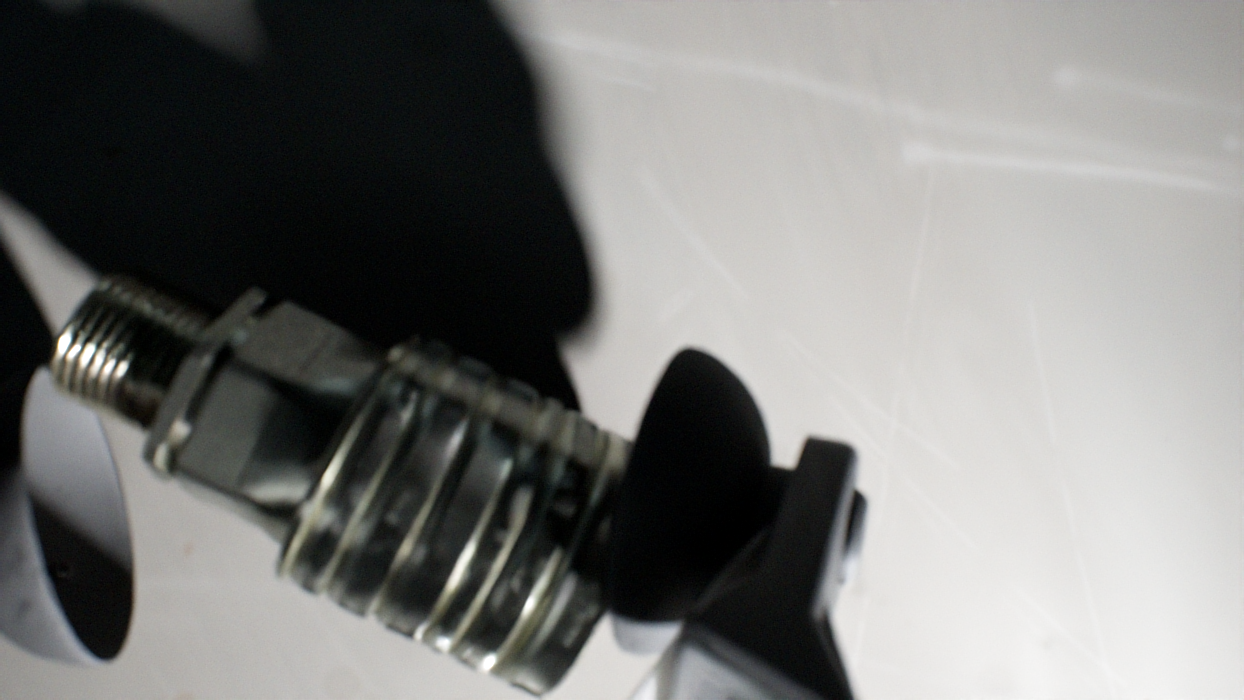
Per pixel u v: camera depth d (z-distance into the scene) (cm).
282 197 13.5
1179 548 15.3
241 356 10.6
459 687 14.5
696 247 14.1
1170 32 14.4
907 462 14.8
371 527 10.3
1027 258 14.6
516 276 13.9
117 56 13.1
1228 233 14.8
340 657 14.3
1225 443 15.2
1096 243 14.7
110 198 13.3
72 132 13.2
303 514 10.3
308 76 13.4
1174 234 14.8
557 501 10.8
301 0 13.3
